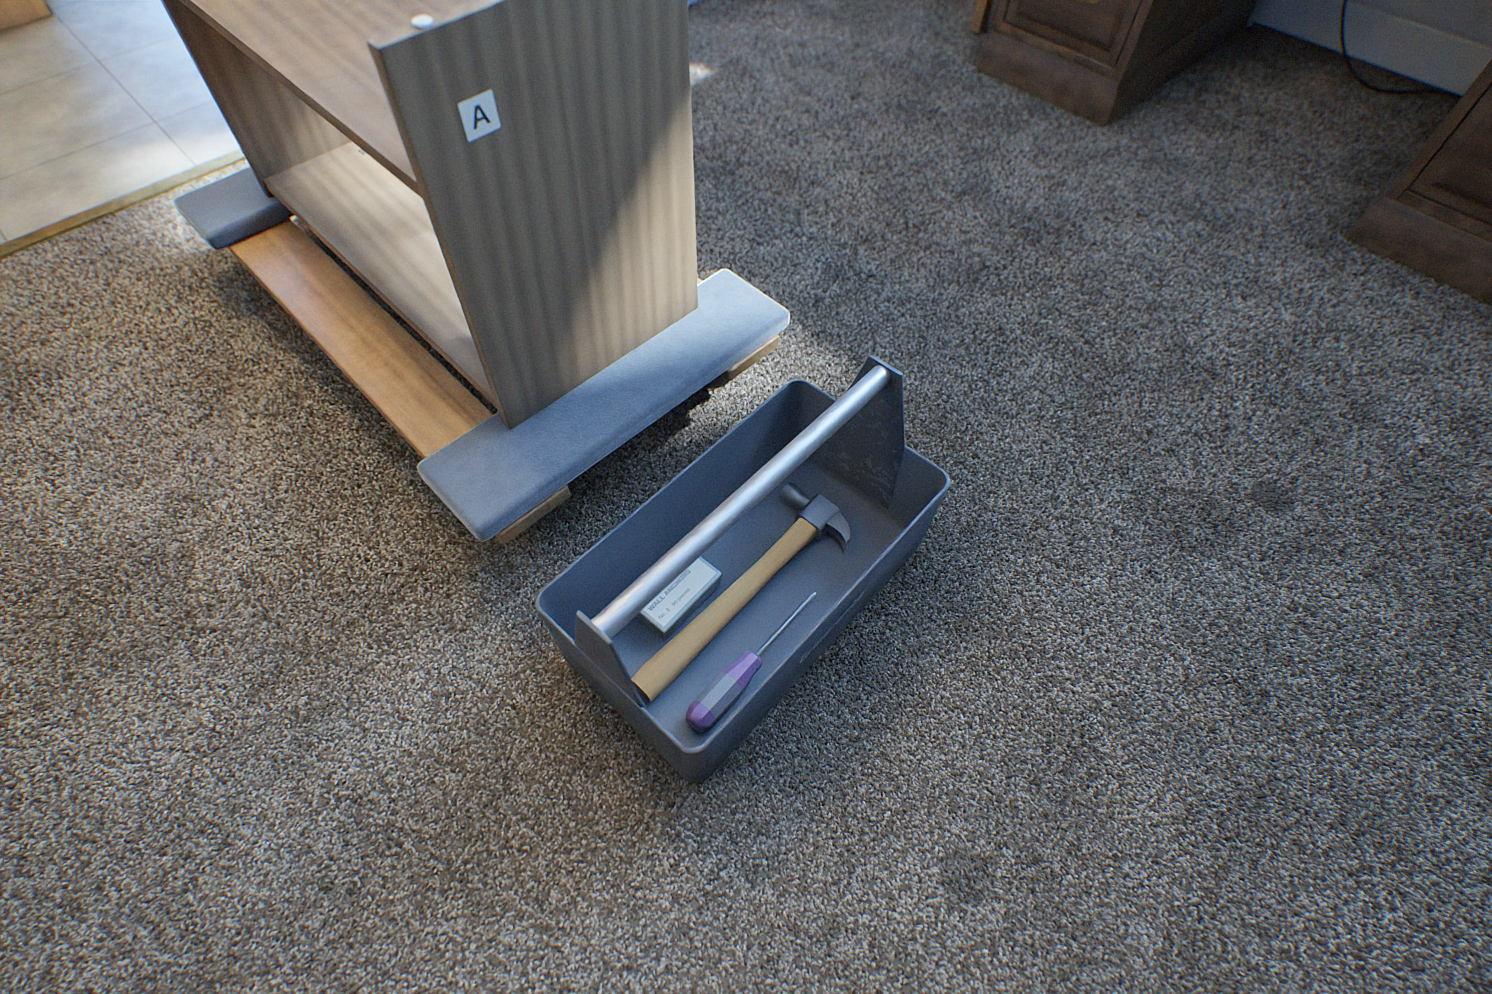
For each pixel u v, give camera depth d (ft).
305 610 2.901
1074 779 2.545
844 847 2.447
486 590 2.949
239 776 2.550
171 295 3.885
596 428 2.793
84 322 3.784
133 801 2.508
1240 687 2.733
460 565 3.005
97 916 2.329
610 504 3.172
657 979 2.229
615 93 2.238
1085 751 2.599
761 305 3.163
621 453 3.316
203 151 4.598
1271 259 4.045
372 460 3.302
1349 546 3.052
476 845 2.429
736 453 2.943
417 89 1.831
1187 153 4.613
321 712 2.676
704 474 2.841
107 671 2.776
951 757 2.592
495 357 2.521
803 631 2.822
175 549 3.061
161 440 3.362
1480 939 2.284
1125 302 3.866
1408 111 4.852
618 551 2.674
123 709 2.680
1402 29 4.973
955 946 2.280
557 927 2.320
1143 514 3.160
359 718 2.683
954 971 2.242
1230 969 2.260
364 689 2.729
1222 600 2.924
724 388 3.549
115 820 2.480
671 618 2.757
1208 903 2.344
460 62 1.865
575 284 2.581
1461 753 2.606
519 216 2.256
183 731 2.651
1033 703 2.689
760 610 2.870
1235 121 4.797
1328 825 2.484
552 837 2.451
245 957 2.267
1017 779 2.544
